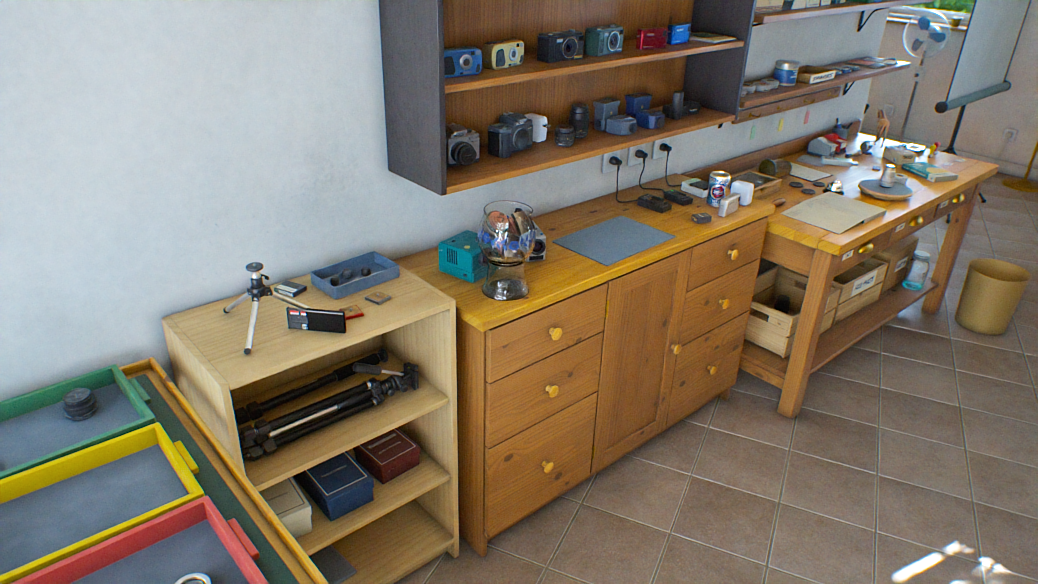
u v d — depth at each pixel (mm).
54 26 1406
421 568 2229
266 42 1682
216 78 1638
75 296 1611
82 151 1516
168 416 1569
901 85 6267
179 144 1638
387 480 2080
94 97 1494
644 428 2613
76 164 1518
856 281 3260
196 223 1729
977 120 5910
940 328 3619
